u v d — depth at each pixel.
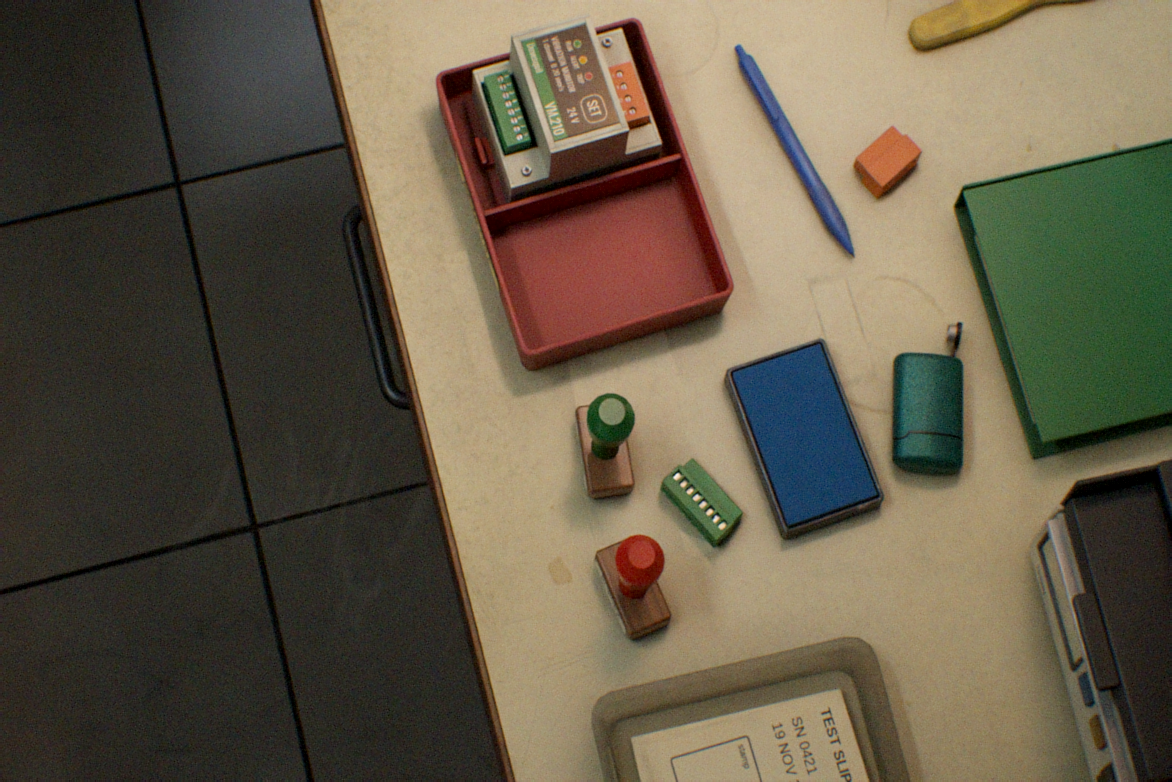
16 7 2.420
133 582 2.234
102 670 2.205
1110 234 1.383
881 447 1.359
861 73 1.436
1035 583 1.338
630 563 1.260
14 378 2.291
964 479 1.356
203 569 2.242
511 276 1.374
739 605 1.323
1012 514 1.351
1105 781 1.265
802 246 1.396
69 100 2.390
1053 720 1.313
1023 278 1.370
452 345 1.362
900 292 1.391
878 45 1.443
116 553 2.242
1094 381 1.352
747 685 1.309
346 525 2.265
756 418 1.346
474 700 2.218
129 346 2.309
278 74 2.414
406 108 1.409
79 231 2.345
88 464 2.268
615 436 1.288
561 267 1.378
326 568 2.250
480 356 1.361
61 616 2.219
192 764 2.182
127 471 2.268
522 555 1.324
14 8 2.419
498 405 1.352
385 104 1.409
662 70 1.428
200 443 2.282
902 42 1.445
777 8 1.447
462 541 1.325
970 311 1.390
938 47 1.445
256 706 2.204
